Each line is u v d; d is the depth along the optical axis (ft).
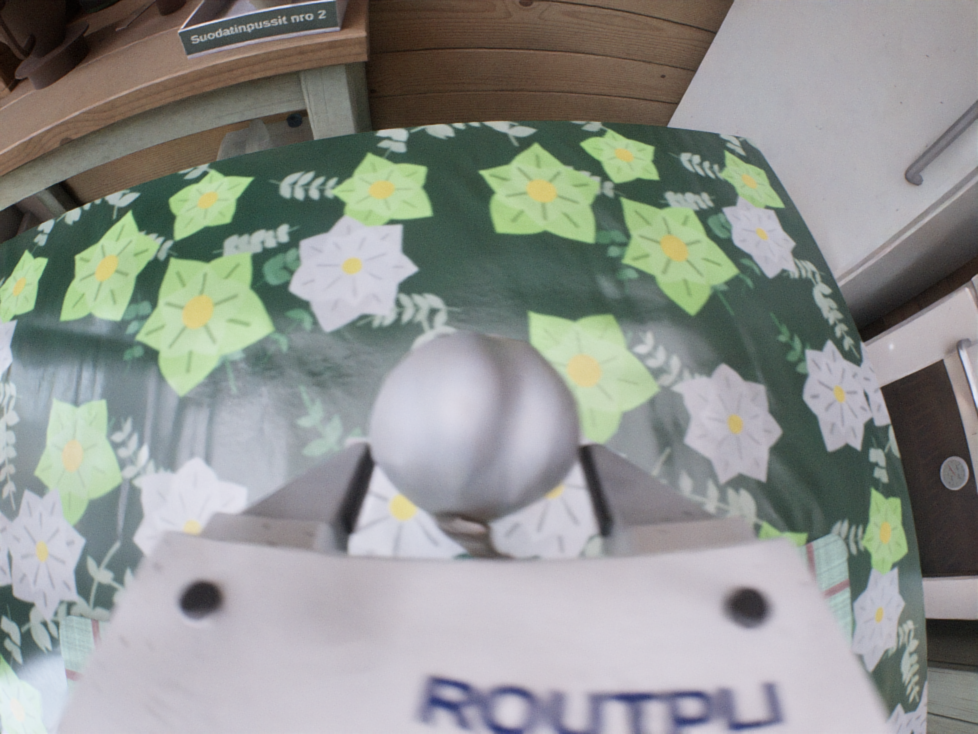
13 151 0.689
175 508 0.540
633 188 0.842
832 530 0.638
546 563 0.171
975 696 0.741
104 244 0.669
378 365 0.651
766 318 0.773
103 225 0.683
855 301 2.115
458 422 0.251
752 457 0.669
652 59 2.361
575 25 2.088
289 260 0.695
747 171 0.933
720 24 2.037
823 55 1.310
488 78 2.425
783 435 0.690
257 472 0.576
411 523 0.580
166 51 0.816
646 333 0.723
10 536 0.457
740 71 1.888
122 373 0.593
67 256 0.650
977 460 1.102
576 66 2.402
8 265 0.624
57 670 0.399
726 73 2.002
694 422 0.678
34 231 0.661
